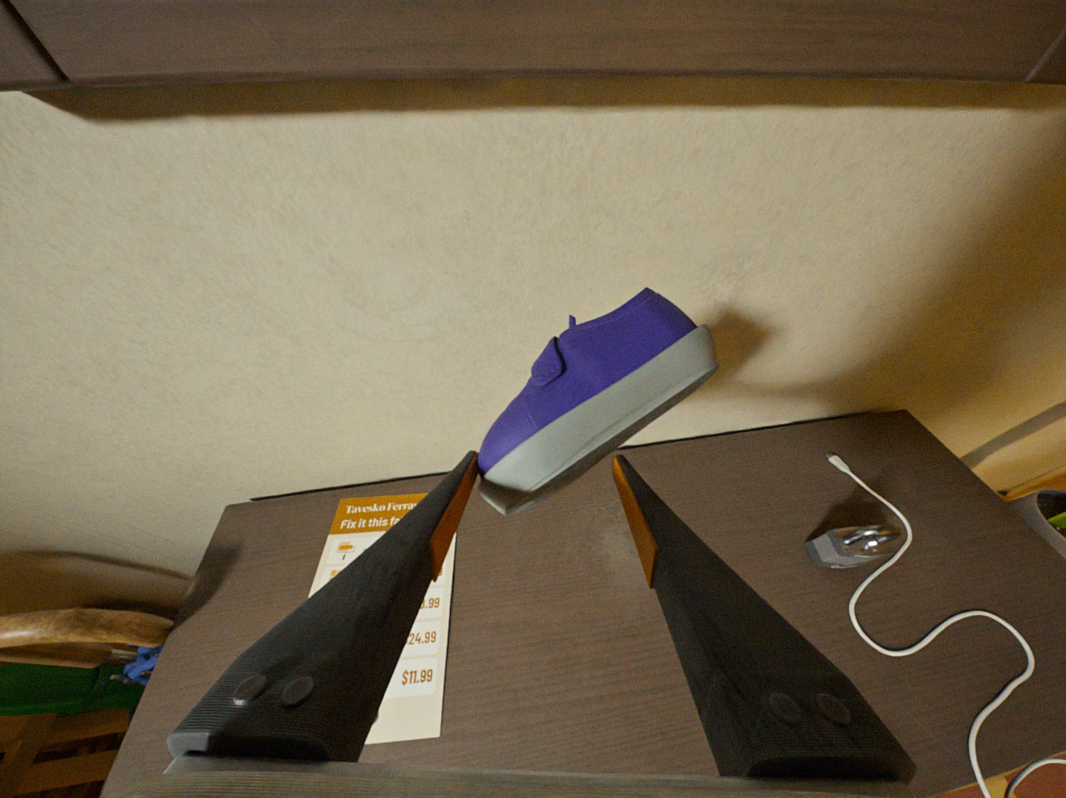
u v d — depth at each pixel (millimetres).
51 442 295
